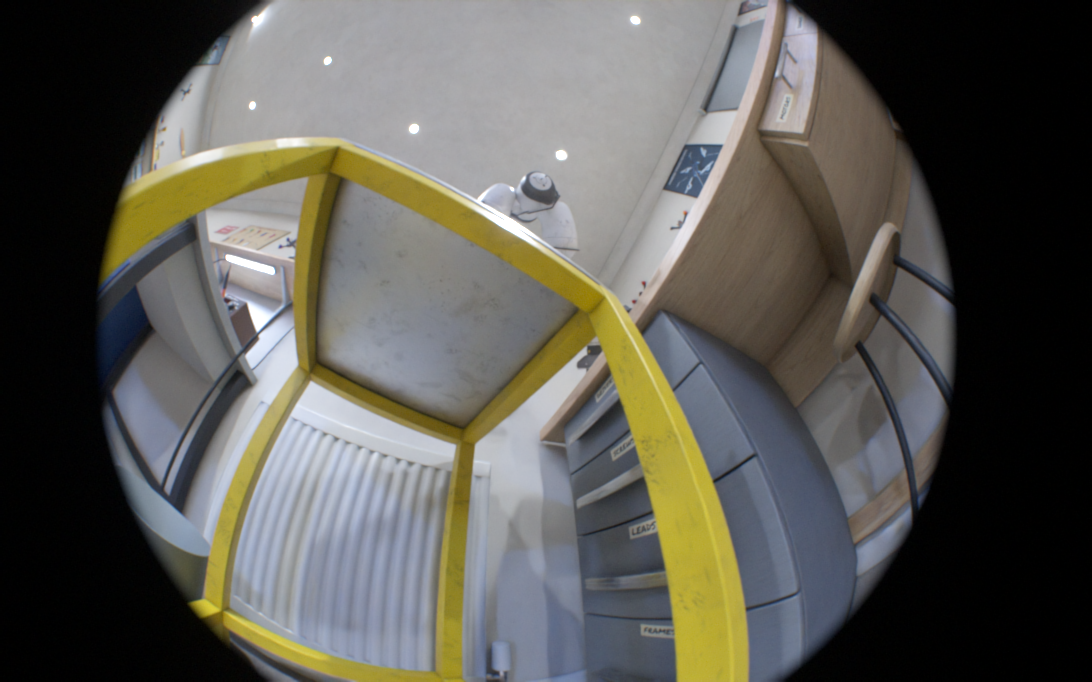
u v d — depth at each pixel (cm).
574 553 50.2
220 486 16.9
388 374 42.4
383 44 65.5
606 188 156.0
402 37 65.3
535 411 87.8
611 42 76.6
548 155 141.6
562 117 122.8
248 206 118.5
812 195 19.7
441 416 50.9
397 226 25.9
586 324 31.7
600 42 77.9
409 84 96.8
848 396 25.9
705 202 31.5
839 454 23.2
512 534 50.9
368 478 41.2
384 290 31.4
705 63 69.0
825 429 31.4
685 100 99.8
